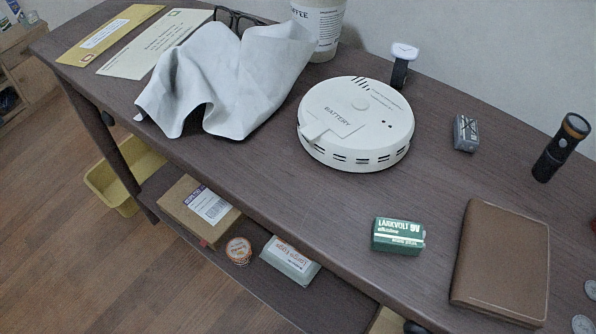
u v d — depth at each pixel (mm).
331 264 293
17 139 1589
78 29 616
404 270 277
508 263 255
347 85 376
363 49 543
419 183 334
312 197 327
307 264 840
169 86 382
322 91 370
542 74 370
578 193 317
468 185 330
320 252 292
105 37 566
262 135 381
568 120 267
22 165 1458
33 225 1231
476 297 240
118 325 989
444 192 326
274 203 324
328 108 348
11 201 1314
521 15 341
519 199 316
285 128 387
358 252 290
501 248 265
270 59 354
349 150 321
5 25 1488
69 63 518
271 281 886
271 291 869
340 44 503
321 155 341
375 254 288
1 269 1094
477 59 424
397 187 331
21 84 1559
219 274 1108
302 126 348
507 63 396
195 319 1011
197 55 373
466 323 244
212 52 373
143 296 1056
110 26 597
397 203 320
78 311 1010
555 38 329
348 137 325
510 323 236
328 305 841
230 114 380
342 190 331
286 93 395
